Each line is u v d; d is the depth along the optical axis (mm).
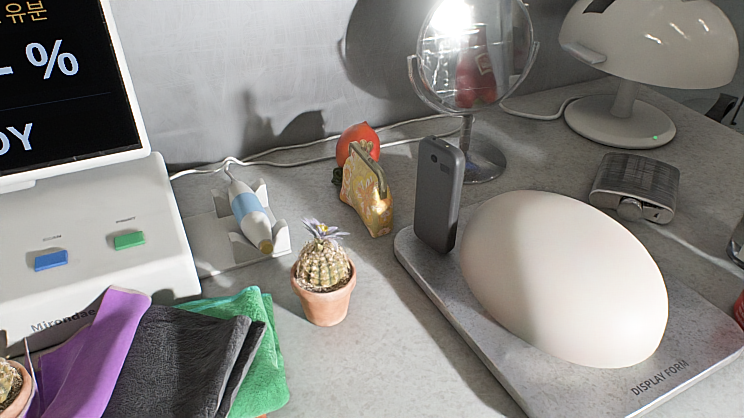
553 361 456
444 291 519
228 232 608
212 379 403
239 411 414
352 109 779
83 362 428
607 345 437
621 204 624
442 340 495
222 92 683
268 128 739
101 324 456
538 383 438
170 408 394
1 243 504
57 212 542
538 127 815
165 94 654
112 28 534
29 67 514
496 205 534
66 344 477
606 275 449
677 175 674
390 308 526
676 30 647
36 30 507
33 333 466
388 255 586
